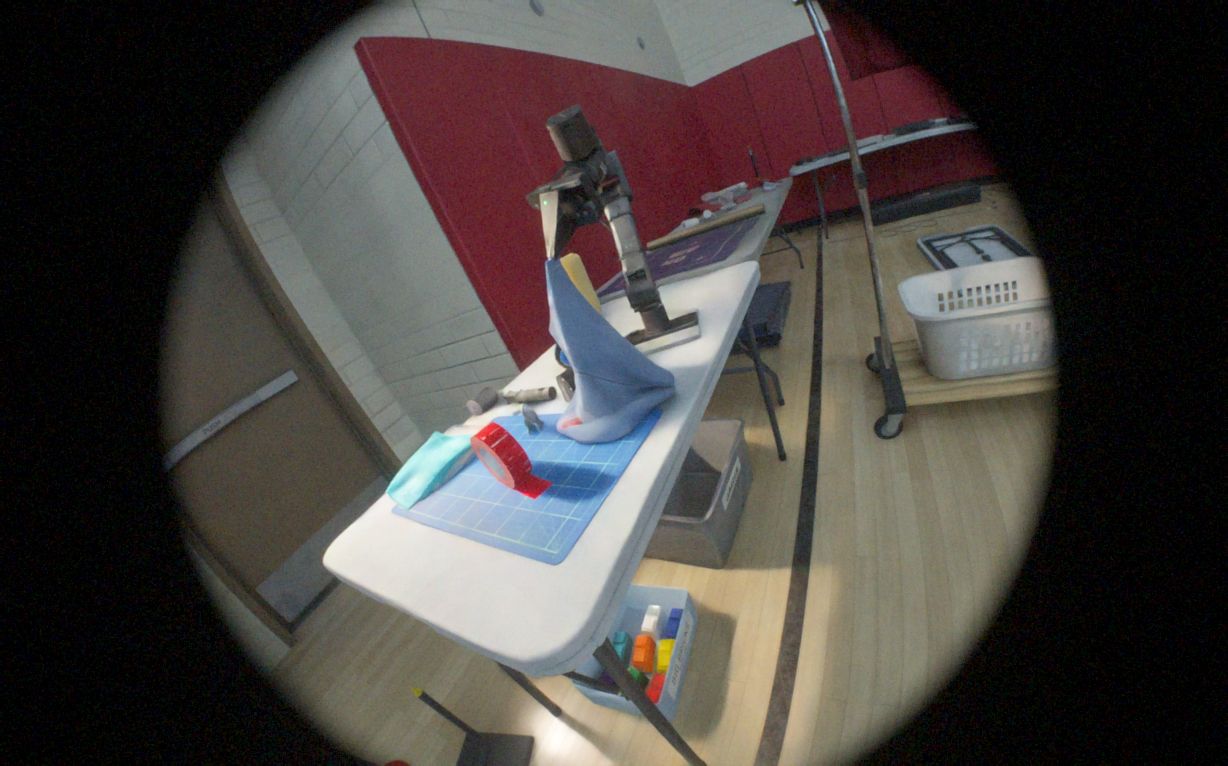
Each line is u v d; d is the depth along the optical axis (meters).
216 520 1.488
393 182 1.328
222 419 1.530
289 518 1.762
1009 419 1.120
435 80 1.302
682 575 1.196
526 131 1.697
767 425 1.660
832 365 1.842
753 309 2.543
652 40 3.431
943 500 1.020
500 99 1.585
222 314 1.606
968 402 1.272
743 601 1.041
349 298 1.845
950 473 1.080
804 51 3.430
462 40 1.495
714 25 3.668
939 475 1.093
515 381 1.090
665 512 1.456
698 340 0.820
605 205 0.905
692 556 1.172
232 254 1.648
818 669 0.811
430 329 1.688
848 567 0.992
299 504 1.811
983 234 2.332
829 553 1.053
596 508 0.481
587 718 0.916
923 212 3.224
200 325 1.518
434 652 1.280
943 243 2.473
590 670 0.970
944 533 0.939
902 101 3.280
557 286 0.602
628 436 0.596
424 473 0.734
